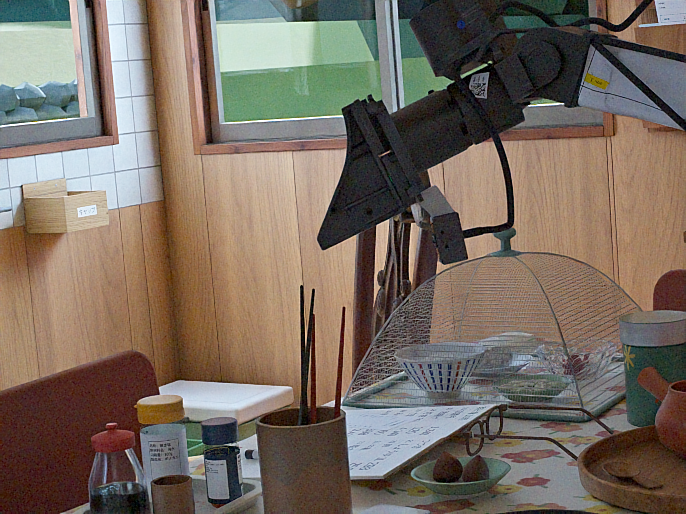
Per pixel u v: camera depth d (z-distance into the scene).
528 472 1.557
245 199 4.146
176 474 1.524
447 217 1.280
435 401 1.918
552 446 1.653
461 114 1.280
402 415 1.772
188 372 4.345
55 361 3.926
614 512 1.399
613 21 3.502
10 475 1.691
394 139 1.261
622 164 3.542
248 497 1.481
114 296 4.121
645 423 1.698
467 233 1.289
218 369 4.284
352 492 1.503
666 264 3.520
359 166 1.272
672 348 1.682
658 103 1.182
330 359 4.071
